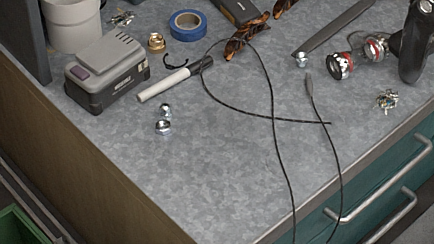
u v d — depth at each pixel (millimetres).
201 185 1065
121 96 1179
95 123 1140
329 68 1235
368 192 1312
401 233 1429
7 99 1341
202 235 1003
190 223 1017
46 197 1441
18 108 1315
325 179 1083
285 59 1264
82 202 1282
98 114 1149
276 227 1021
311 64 1258
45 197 1446
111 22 1306
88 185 1216
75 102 1169
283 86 1218
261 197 1055
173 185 1063
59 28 1216
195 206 1038
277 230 1029
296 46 1288
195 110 1171
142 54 1179
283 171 1083
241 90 1207
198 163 1094
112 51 1159
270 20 1334
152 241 1116
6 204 1430
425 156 1424
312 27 1326
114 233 1230
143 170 1079
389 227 1347
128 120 1148
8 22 1180
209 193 1056
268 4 1366
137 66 1181
